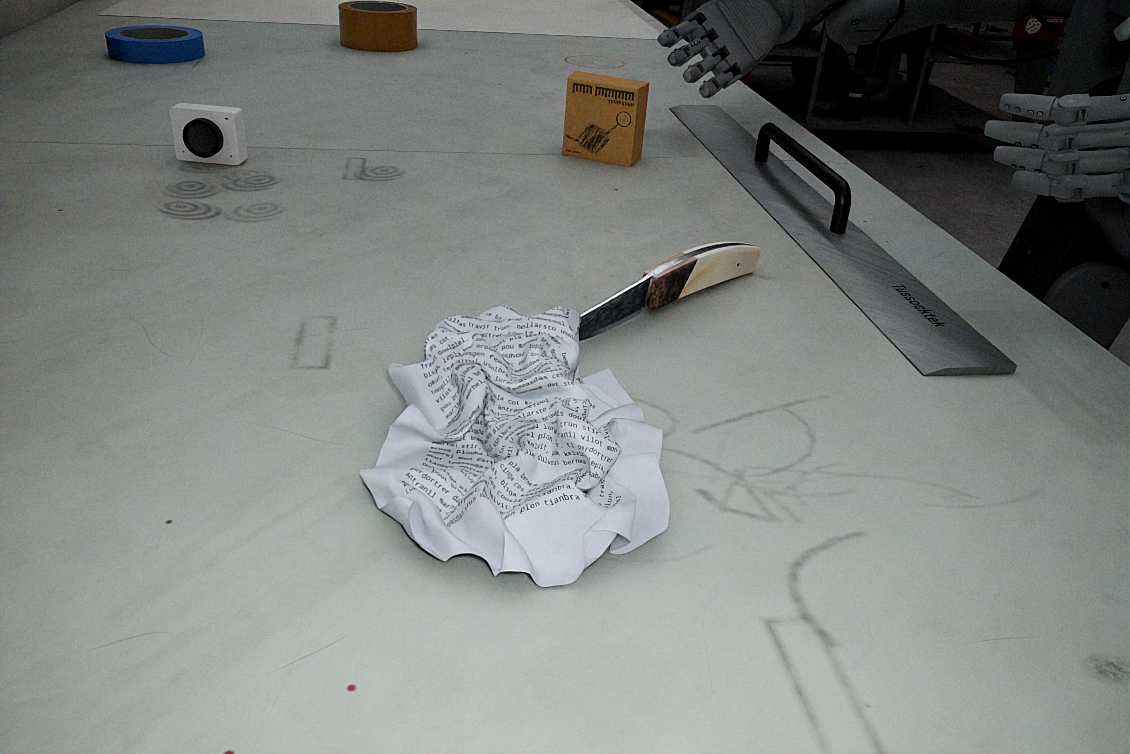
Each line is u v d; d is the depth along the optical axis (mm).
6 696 286
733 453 431
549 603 337
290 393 452
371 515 374
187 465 396
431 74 1096
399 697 296
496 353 409
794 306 581
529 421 390
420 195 718
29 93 905
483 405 406
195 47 1078
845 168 861
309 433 423
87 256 577
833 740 292
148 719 282
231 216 653
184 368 466
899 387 497
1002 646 333
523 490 382
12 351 470
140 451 402
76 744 273
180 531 358
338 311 533
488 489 366
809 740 292
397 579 343
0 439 403
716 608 341
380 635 318
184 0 1438
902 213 756
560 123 937
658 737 289
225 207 668
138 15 1301
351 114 914
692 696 304
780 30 921
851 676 316
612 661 315
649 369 497
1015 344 554
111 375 456
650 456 382
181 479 387
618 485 382
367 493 387
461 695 298
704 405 468
